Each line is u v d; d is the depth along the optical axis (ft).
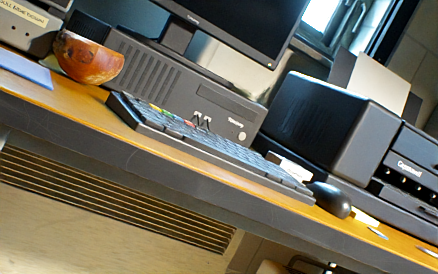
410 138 3.510
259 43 3.732
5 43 2.765
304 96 3.779
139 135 2.053
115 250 4.095
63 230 3.876
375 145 3.401
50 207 3.788
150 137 2.130
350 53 4.444
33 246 3.817
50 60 3.071
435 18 5.263
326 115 3.525
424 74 5.409
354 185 3.449
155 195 2.142
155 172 1.922
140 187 2.105
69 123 1.745
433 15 5.242
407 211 3.713
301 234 2.291
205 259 4.467
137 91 3.046
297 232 2.278
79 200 3.901
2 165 3.576
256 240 5.115
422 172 3.644
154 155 1.902
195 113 3.235
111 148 1.828
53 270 3.931
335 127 3.416
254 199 2.137
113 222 4.023
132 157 1.869
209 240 4.455
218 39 3.613
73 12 3.680
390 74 4.692
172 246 4.297
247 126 3.416
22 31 2.619
